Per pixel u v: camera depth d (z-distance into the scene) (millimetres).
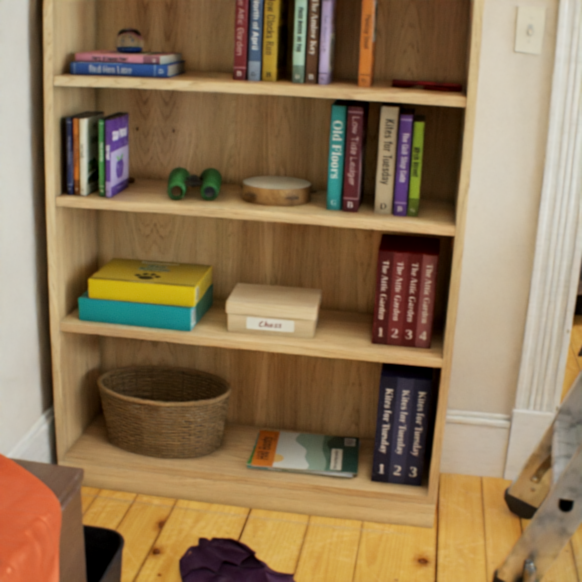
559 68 2228
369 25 2055
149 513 2348
